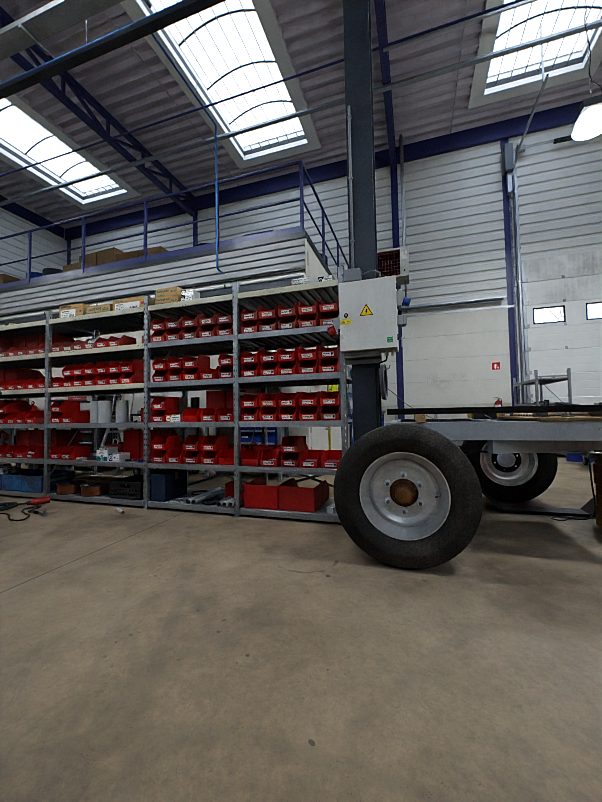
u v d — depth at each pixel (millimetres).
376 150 9823
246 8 6809
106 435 5293
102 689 1117
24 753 908
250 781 829
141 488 3353
